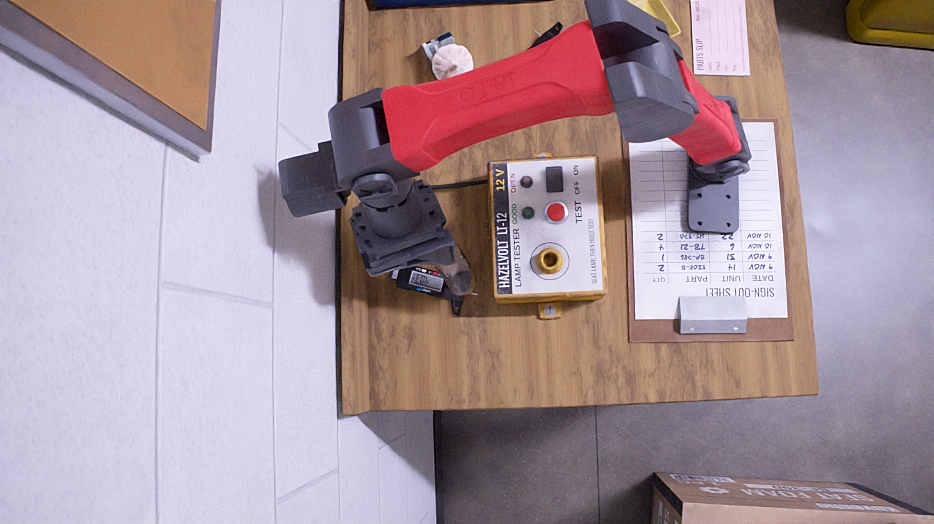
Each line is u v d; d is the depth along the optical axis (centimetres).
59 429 33.5
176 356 46.0
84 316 36.2
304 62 75.5
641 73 45.2
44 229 33.2
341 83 90.4
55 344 33.6
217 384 51.9
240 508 54.2
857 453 148.1
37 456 31.7
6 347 30.1
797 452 149.9
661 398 83.1
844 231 155.5
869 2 148.1
